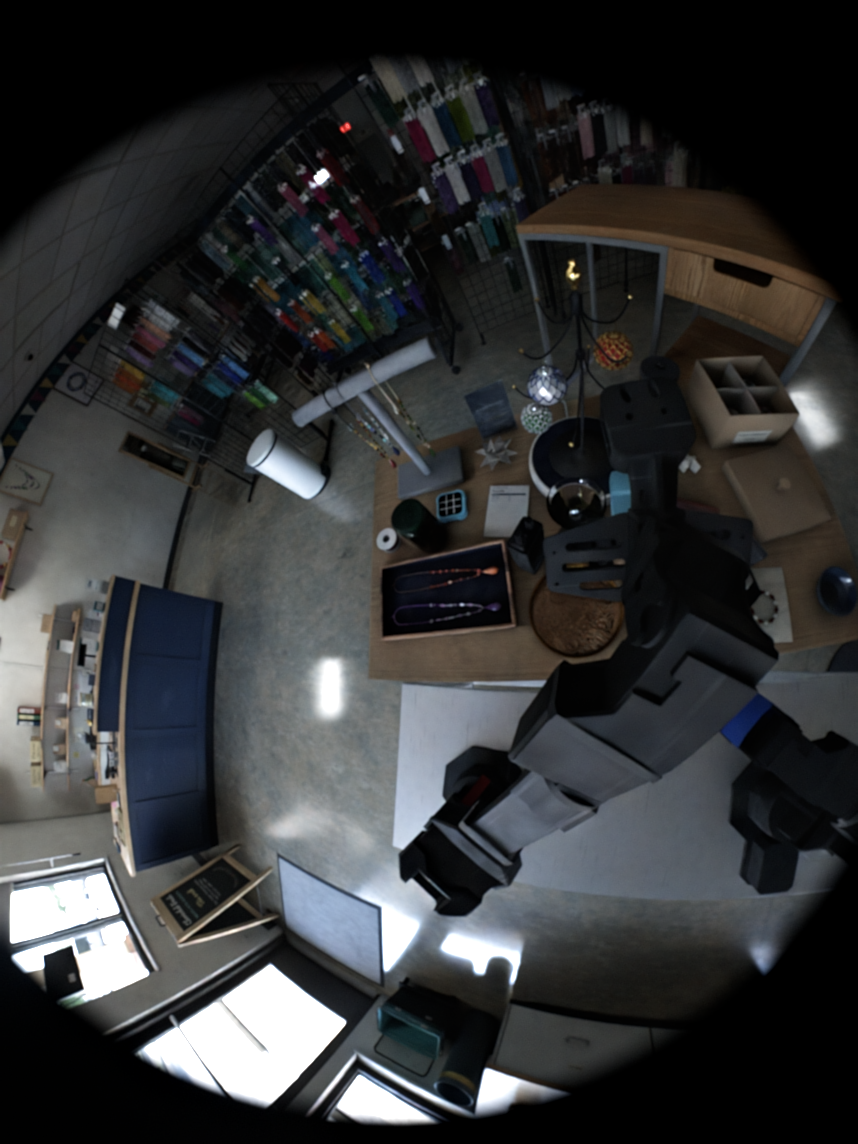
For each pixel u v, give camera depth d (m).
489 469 0.713
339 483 2.179
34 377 1.839
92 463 2.857
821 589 0.256
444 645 0.673
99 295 2.160
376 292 1.472
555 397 0.364
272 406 3.383
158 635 2.110
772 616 0.315
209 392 4.190
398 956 1.059
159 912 1.063
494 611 0.627
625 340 0.293
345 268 1.332
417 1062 0.520
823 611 0.251
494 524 0.667
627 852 0.384
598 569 0.181
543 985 0.676
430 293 1.521
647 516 0.126
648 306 1.145
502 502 0.668
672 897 0.295
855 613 0.205
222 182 2.428
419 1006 0.769
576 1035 0.404
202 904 1.227
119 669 1.758
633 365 1.181
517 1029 0.507
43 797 1.762
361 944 1.178
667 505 0.127
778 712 0.140
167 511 3.954
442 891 0.205
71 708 2.382
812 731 0.240
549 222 0.528
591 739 0.100
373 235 1.103
